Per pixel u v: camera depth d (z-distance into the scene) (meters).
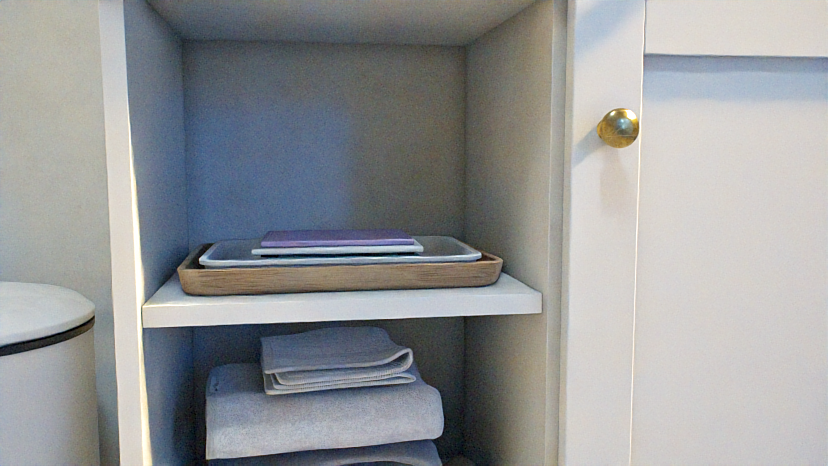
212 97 0.879
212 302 0.614
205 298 0.632
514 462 0.750
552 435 0.658
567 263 0.624
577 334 0.629
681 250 0.643
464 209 0.943
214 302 0.614
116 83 0.567
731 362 0.663
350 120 0.908
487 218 0.833
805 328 0.671
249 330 0.916
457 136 0.931
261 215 0.903
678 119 0.629
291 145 0.900
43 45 0.880
